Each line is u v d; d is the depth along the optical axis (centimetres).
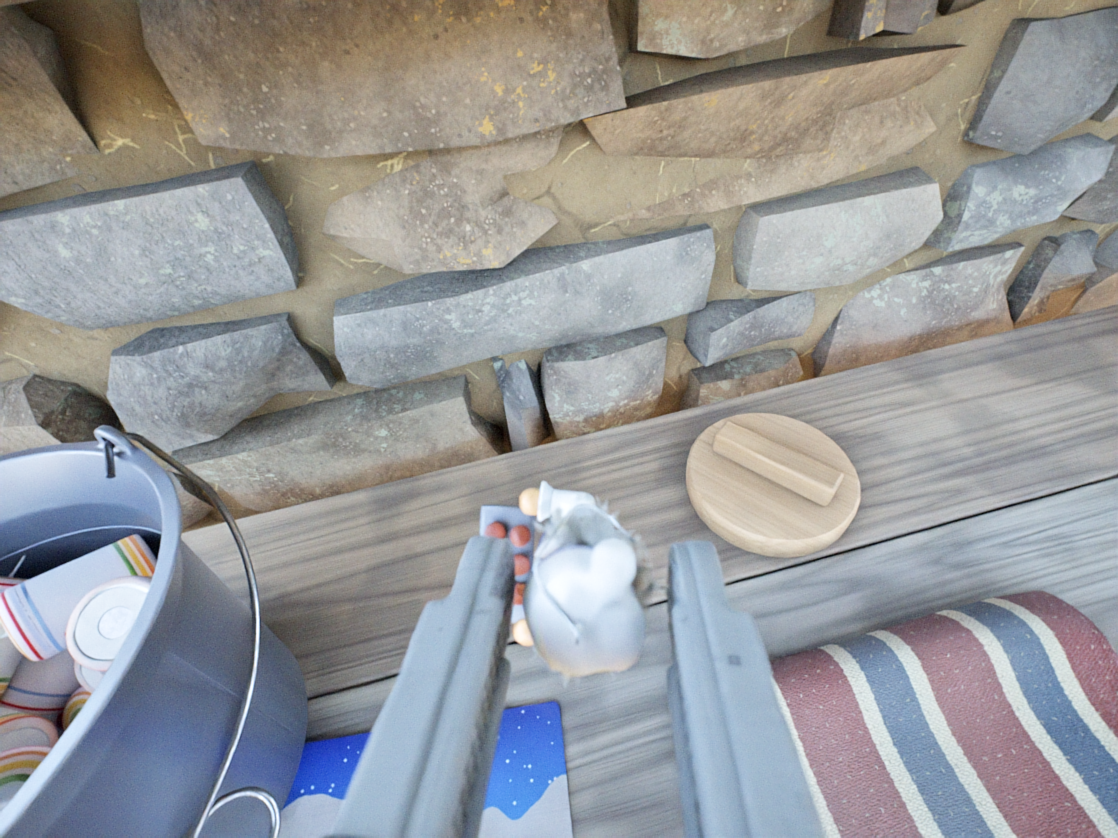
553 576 11.5
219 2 30.8
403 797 7.4
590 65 36.2
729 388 66.9
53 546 35.8
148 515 32.6
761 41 39.5
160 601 23.2
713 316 59.0
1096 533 43.0
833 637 39.6
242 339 48.6
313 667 42.7
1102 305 79.1
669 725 36.6
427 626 10.2
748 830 6.9
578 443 57.4
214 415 51.1
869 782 31.5
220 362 47.3
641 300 53.8
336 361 55.3
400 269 46.2
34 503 33.7
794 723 33.0
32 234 36.2
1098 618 38.3
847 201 51.5
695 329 60.9
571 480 53.7
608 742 36.3
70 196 38.8
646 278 52.3
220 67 32.7
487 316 48.9
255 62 32.1
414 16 31.5
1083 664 33.7
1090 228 67.2
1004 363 58.6
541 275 48.4
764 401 58.7
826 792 31.3
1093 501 45.1
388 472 62.2
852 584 42.4
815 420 55.8
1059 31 45.8
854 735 32.9
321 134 35.6
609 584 11.1
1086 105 47.6
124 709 22.4
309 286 48.5
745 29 38.4
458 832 8.5
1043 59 46.0
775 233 52.1
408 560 49.1
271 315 49.5
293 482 61.0
